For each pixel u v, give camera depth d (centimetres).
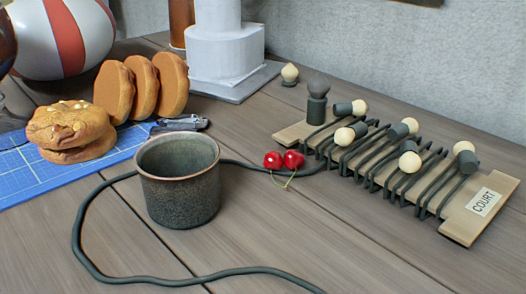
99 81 54.7
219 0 60.8
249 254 35.3
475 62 52.6
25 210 40.1
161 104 54.4
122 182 44.2
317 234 37.5
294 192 42.9
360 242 36.6
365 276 33.3
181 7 79.4
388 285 32.5
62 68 58.8
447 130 54.9
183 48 83.8
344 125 51.8
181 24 81.2
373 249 35.9
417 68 59.4
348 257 35.1
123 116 51.5
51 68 57.8
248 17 84.0
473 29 51.2
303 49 75.6
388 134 45.0
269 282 32.7
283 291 32.0
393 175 40.6
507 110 51.9
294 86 67.3
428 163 44.3
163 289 32.0
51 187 42.7
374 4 60.7
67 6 56.5
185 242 36.5
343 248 36.0
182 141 40.4
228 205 41.0
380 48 62.9
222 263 34.4
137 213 40.3
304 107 60.7
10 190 42.2
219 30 63.4
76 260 34.5
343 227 38.3
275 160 44.0
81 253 34.5
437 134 53.9
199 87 64.9
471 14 50.7
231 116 58.0
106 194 42.4
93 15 59.3
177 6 79.4
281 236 37.3
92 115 45.9
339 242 36.6
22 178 44.1
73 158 45.8
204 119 54.2
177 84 51.1
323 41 71.2
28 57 55.2
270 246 36.2
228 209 40.5
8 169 45.6
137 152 36.9
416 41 57.9
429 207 38.0
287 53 79.3
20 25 53.5
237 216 39.6
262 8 79.8
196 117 55.9
